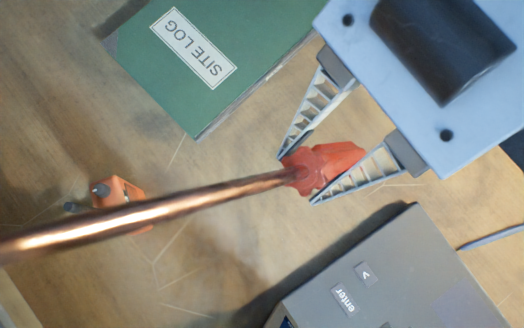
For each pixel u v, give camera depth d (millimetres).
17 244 91
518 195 586
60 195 566
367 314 530
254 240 562
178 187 573
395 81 194
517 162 1377
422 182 585
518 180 590
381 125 599
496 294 558
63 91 594
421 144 194
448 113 183
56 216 560
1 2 617
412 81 190
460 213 578
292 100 602
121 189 457
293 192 576
